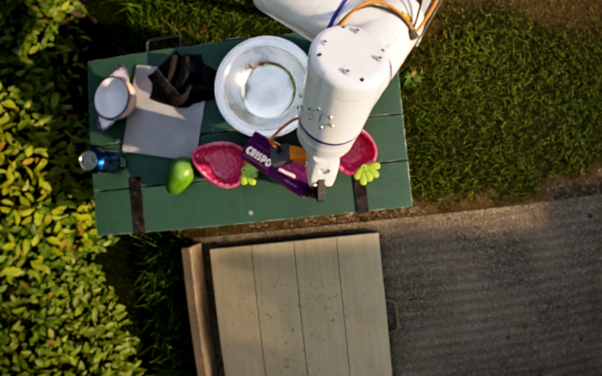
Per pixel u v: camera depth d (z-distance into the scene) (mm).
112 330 1295
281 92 934
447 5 1521
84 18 1456
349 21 499
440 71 1511
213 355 1451
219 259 1458
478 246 1481
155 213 936
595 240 1478
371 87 412
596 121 1499
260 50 892
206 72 943
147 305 1485
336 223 1492
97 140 944
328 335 1444
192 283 1366
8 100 952
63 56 1377
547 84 1506
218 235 1493
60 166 1102
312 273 1454
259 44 880
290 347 1444
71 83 1417
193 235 1494
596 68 1507
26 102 990
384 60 423
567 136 1484
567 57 1510
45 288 1060
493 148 1498
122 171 941
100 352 1155
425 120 1504
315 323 1446
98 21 1531
